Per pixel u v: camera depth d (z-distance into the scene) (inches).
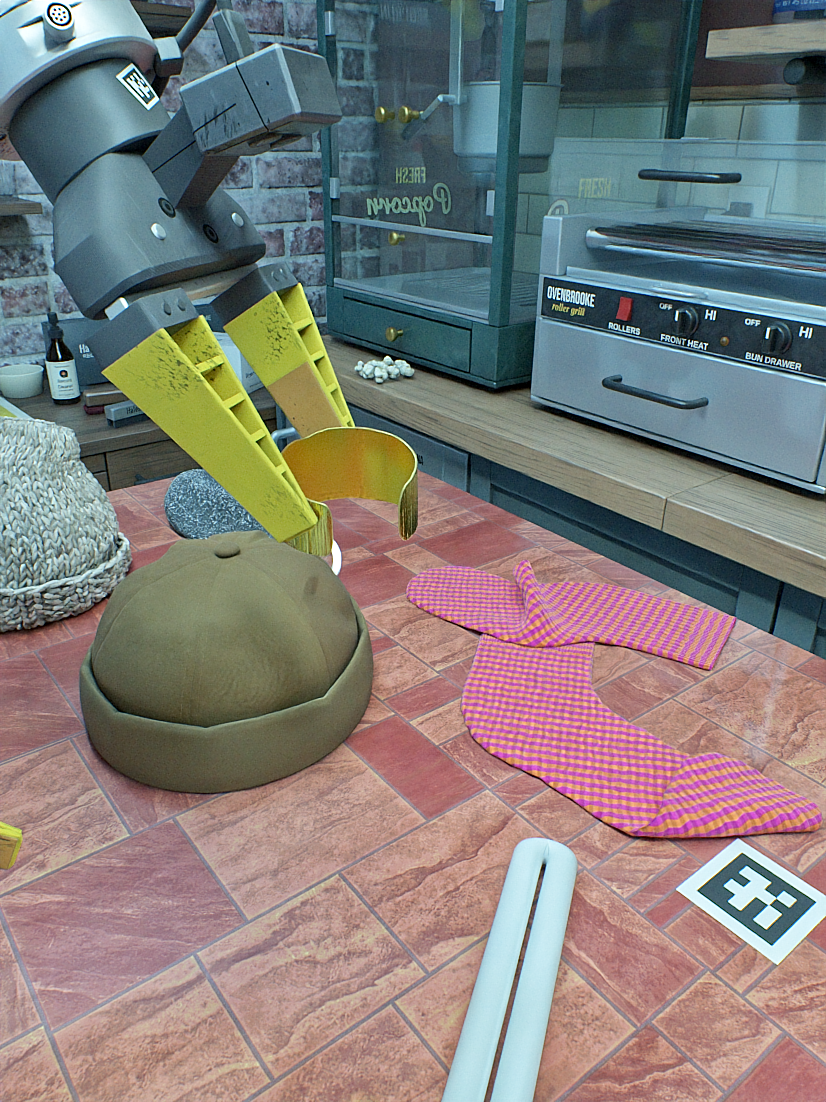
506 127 41.81
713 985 16.85
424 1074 15.20
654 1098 14.86
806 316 32.97
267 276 14.67
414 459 14.40
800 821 20.31
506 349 46.92
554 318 42.62
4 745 23.19
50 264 67.32
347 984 16.79
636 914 18.37
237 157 13.12
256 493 13.06
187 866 19.44
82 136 12.10
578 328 41.39
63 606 28.76
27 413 61.15
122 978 16.86
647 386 39.02
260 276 14.58
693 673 26.63
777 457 34.83
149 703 21.03
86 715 22.63
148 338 11.61
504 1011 15.76
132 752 21.27
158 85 13.61
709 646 27.71
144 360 11.84
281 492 12.98
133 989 16.64
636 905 18.58
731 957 17.43
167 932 17.83
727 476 36.96
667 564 37.12
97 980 16.81
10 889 18.80
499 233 44.05
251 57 11.24
